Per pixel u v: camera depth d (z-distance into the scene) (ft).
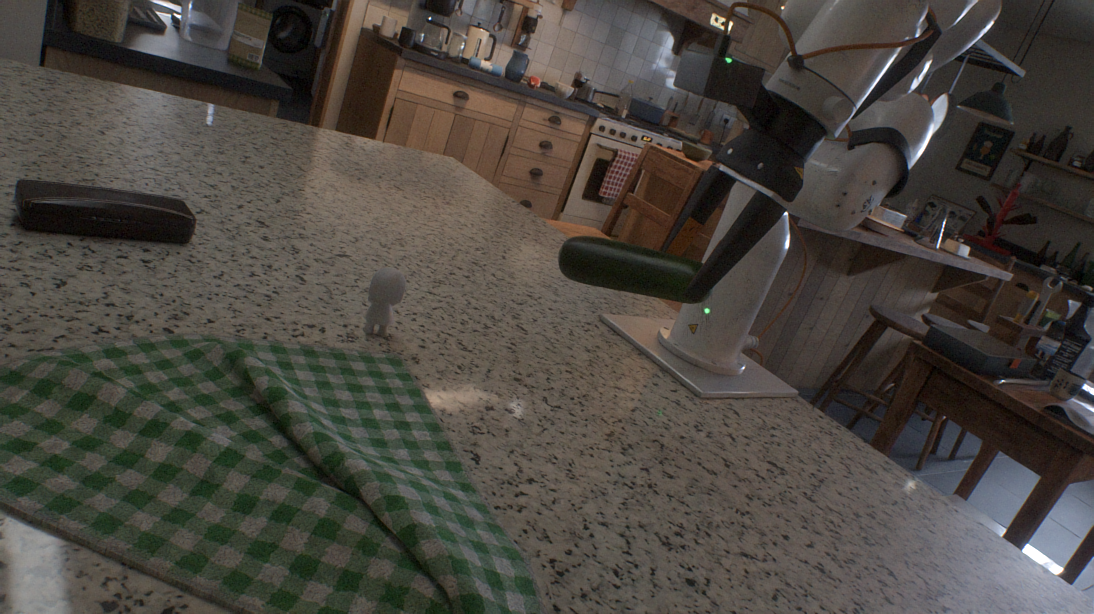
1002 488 11.978
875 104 2.903
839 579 2.066
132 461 1.509
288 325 2.329
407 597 1.394
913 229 14.803
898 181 2.984
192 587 1.284
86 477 1.430
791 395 3.346
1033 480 12.912
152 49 5.805
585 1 16.122
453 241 3.776
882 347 13.999
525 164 14.992
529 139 14.766
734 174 2.237
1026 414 5.833
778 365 12.420
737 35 16.454
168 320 2.104
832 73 1.985
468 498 1.786
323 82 14.446
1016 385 6.394
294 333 2.295
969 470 8.658
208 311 2.233
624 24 16.896
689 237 2.341
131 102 4.111
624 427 2.488
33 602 1.162
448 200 4.529
